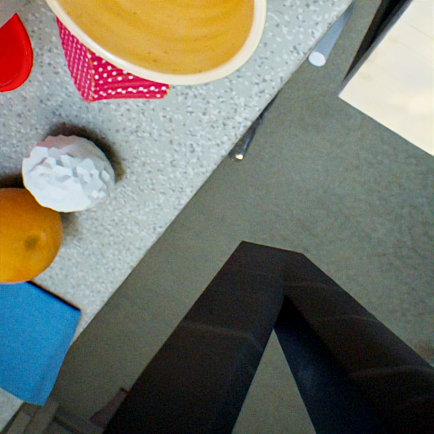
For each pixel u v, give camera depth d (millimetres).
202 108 484
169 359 81
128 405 71
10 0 422
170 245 2252
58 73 512
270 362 2452
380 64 590
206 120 490
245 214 2042
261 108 467
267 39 432
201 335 89
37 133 561
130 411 71
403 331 2109
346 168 1805
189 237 2194
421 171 1728
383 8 664
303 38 422
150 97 414
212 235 2150
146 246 601
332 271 2059
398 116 615
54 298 696
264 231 2057
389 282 2003
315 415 102
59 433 3354
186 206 2111
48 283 692
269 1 415
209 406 74
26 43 503
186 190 540
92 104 520
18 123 562
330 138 1765
